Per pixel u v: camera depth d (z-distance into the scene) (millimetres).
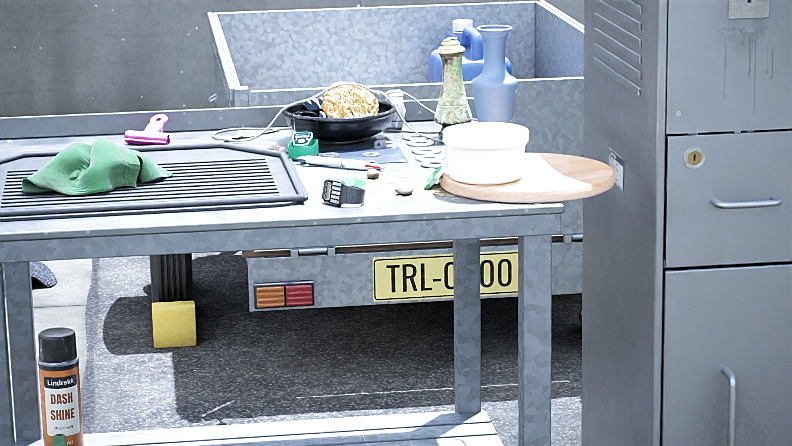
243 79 5228
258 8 6181
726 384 2842
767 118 2749
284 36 5215
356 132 2951
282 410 4052
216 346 4486
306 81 5253
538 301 2632
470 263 3195
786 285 2816
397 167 2832
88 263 5210
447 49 2981
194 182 2733
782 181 2774
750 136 2750
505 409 4034
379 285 4172
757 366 2842
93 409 4070
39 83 6145
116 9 6121
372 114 3016
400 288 4180
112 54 6154
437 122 3014
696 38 2706
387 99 3122
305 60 5238
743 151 2755
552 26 5082
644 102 2792
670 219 2765
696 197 2762
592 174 2684
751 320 2822
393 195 2660
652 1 2720
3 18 6080
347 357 4390
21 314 3113
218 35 4774
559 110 4122
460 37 5133
